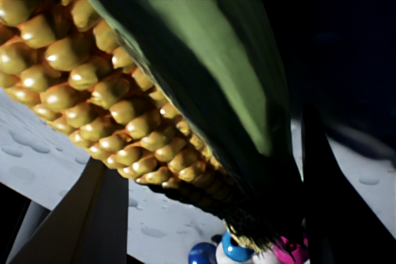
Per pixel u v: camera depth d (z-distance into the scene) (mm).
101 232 149
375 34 157
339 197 138
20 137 251
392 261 123
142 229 313
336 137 201
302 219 169
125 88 110
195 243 314
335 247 128
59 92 109
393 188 222
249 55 110
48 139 248
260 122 126
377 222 131
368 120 190
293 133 205
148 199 279
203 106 119
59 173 275
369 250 126
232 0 102
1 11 93
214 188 145
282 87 127
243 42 107
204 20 102
